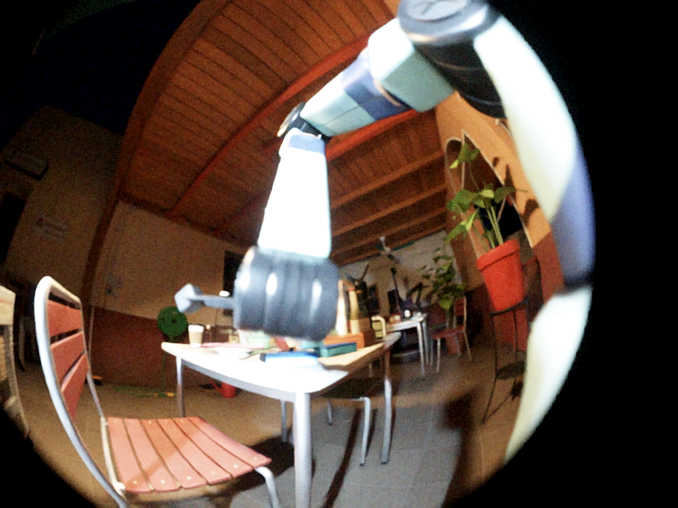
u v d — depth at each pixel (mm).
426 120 1389
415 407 891
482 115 566
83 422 400
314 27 793
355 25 724
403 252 4197
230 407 1470
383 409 1065
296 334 130
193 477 169
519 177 439
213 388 2008
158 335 2050
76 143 1674
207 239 3175
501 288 489
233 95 1325
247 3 603
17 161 735
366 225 3362
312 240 167
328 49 955
